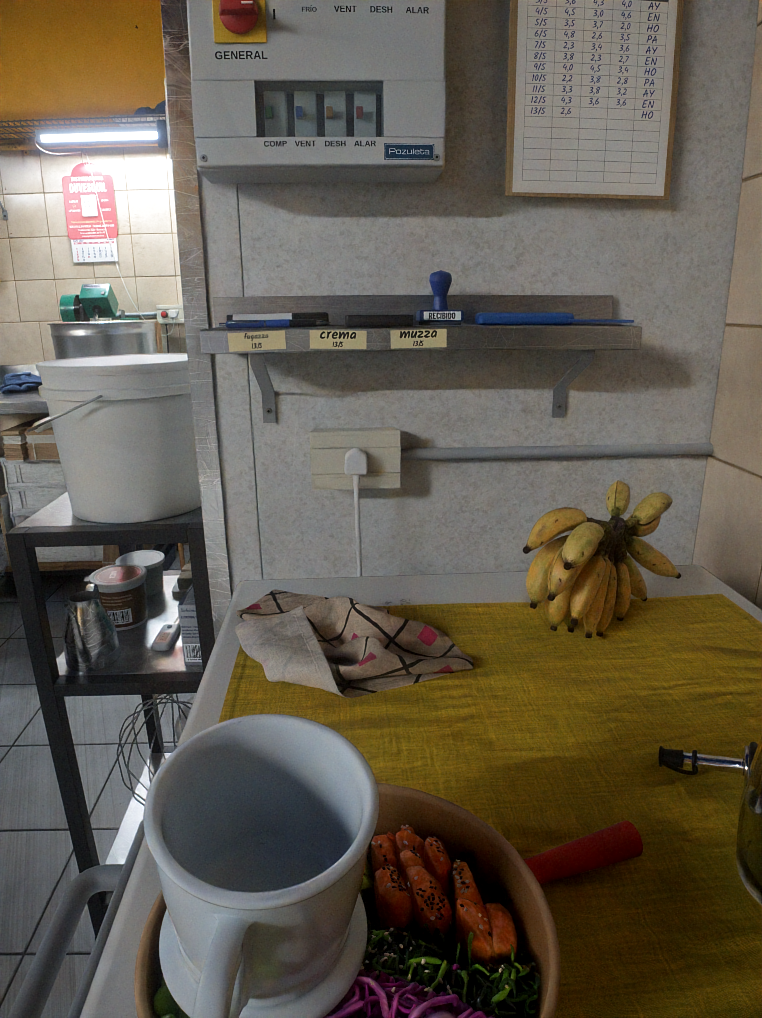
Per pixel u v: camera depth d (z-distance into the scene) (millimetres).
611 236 878
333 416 930
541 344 803
